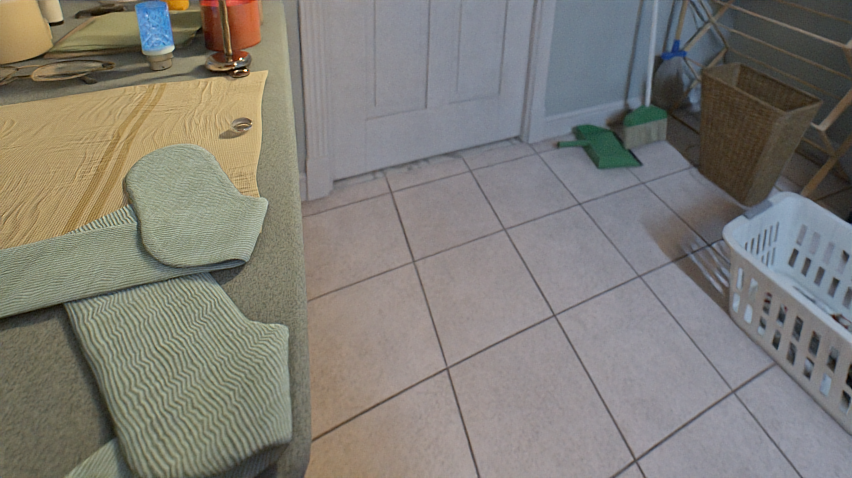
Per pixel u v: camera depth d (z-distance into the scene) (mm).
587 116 2111
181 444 260
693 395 1126
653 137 2063
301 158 1542
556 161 1886
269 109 567
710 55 2419
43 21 663
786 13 2176
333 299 1261
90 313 328
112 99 567
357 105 1612
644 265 1444
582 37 1959
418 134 1769
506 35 1814
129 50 684
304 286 358
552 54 1911
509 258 1421
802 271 1494
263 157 483
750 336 1265
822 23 2042
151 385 289
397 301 1266
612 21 2012
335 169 1652
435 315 1238
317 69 1456
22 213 407
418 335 1188
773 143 1586
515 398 1079
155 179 442
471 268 1377
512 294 1310
